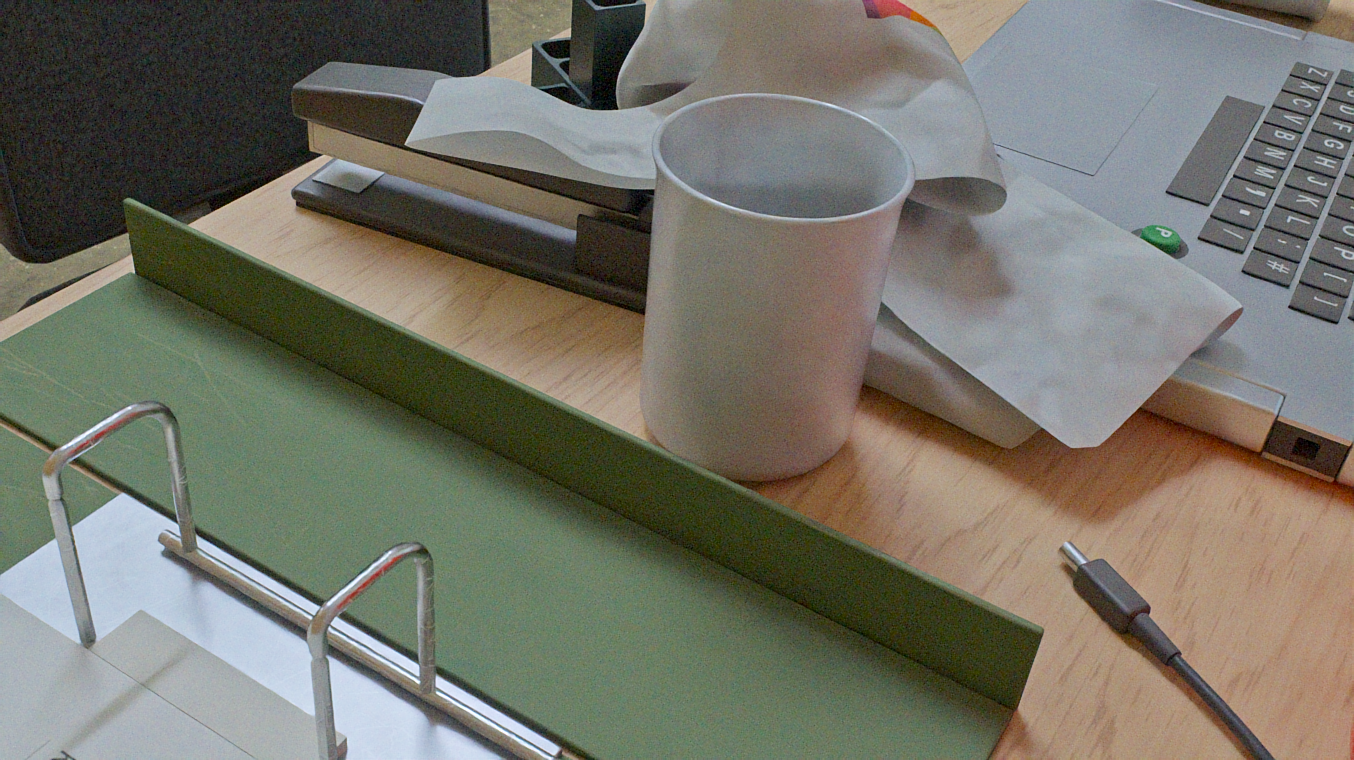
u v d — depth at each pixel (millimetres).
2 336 461
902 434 458
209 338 464
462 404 431
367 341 441
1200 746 367
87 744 329
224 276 465
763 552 392
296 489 411
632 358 479
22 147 912
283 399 443
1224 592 413
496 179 505
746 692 365
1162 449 463
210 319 472
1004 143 582
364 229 528
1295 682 387
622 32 556
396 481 417
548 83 603
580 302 502
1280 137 604
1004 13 740
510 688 360
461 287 504
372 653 356
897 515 428
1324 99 642
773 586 396
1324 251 532
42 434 421
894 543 418
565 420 409
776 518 383
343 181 537
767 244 376
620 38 557
